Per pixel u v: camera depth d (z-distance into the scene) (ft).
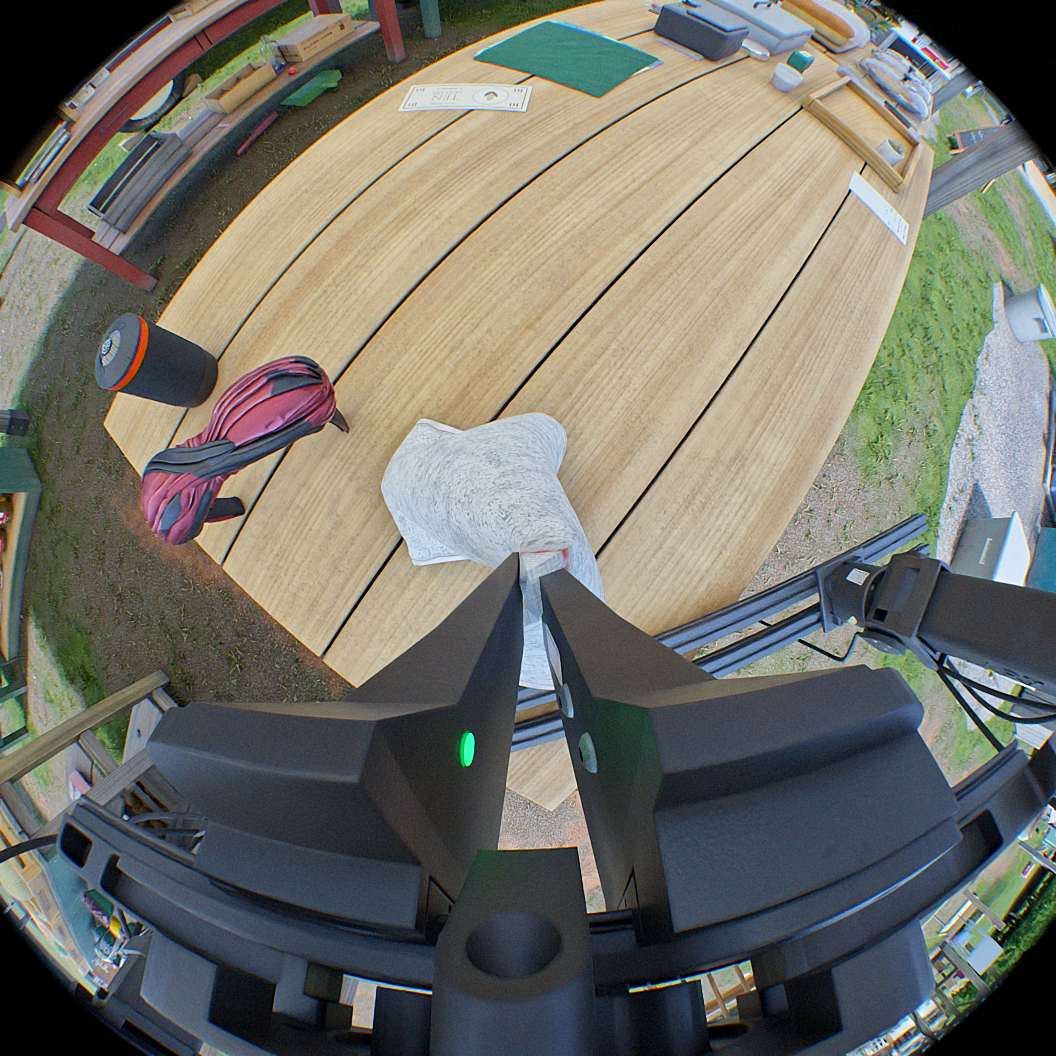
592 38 1.016
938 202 1.685
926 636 0.705
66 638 3.826
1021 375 4.283
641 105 1.104
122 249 2.636
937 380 4.163
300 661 4.053
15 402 3.334
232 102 2.352
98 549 3.778
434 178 1.106
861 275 1.205
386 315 1.155
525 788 1.303
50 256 3.018
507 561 0.326
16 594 3.504
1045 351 4.323
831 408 1.245
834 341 1.224
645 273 1.174
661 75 1.073
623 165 1.133
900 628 0.768
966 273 4.035
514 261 1.157
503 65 1.035
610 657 0.195
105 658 3.902
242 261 1.089
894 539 1.242
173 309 1.083
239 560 1.193
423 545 1.174
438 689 0.181
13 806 0.910
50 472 3.575
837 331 1.221
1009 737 5.151
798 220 1.171
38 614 3.744
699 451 1.234
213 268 1.081
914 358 4.113
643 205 1.154
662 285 1.180
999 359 4.211
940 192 1.564
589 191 1.141
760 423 1.236
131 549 3.821
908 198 1.169
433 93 1.045
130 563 3.834
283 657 4.040
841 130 1.062
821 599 1.210
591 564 0.415
